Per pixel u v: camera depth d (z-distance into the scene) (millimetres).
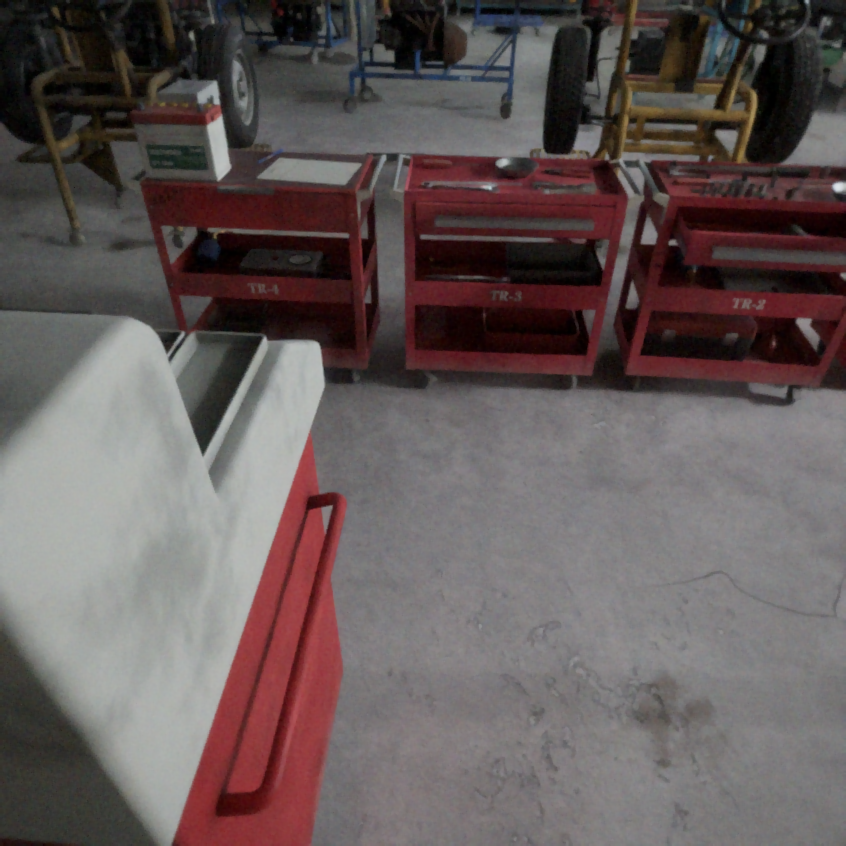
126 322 433
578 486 2097
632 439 2282
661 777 1404
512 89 5525
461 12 10760
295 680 758
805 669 1603
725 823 1335
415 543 1908
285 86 6485
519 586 1791
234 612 665
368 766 1417
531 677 1582
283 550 883
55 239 3572
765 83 3197
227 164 2112
